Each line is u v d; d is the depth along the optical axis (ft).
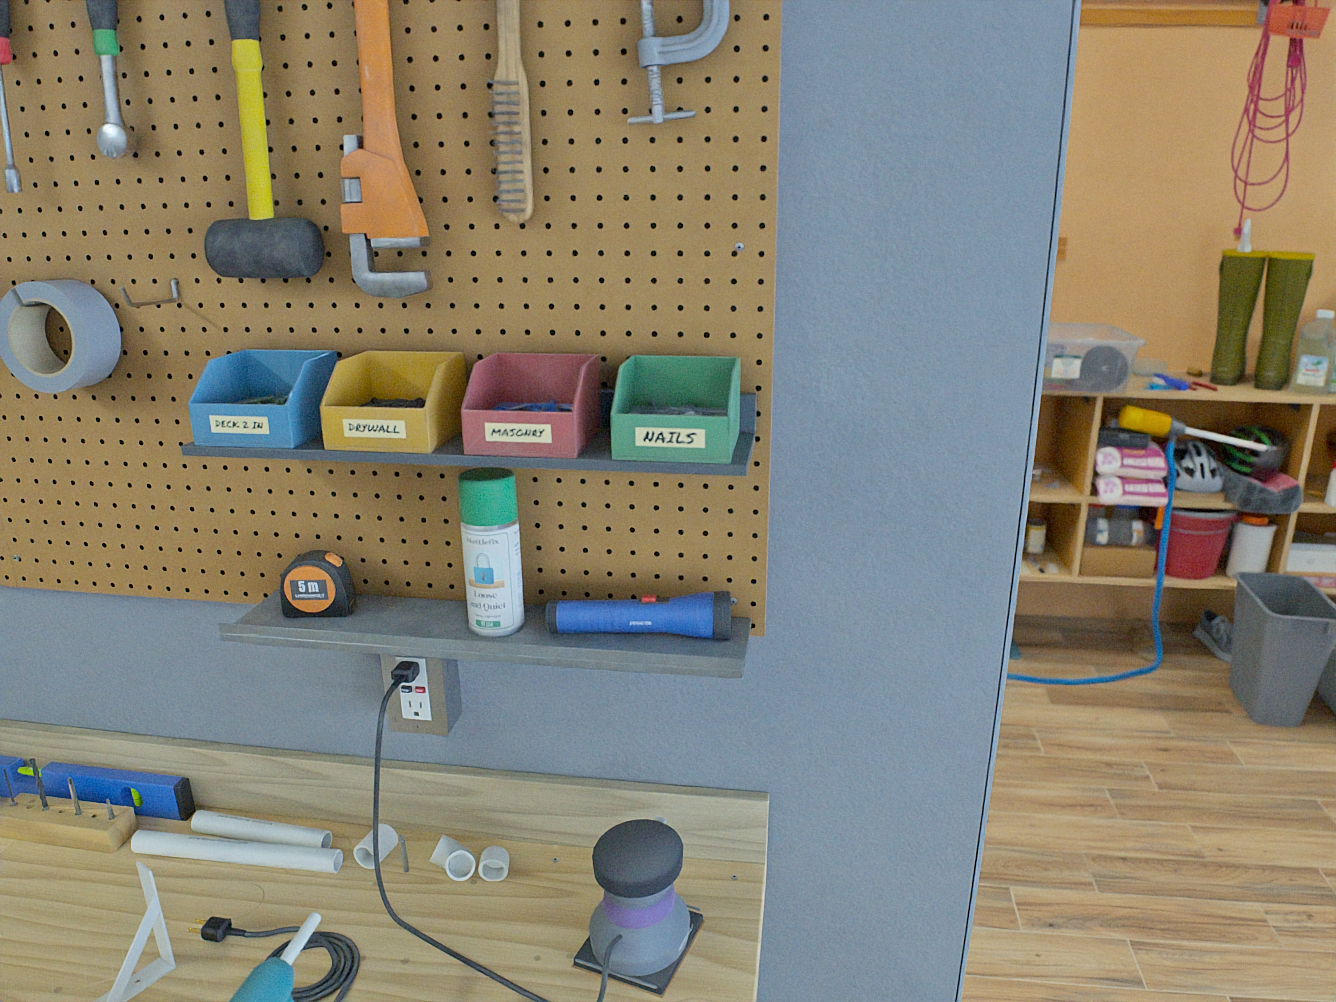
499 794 3.664
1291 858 7.786
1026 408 2.971
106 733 3.925
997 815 8.460
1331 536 10.739
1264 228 10.561
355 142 2.816
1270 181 10.396
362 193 2.835
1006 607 3.190
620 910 3.021
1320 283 10.650
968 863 3.535
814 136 2.810
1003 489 3.064
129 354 3.279
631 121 2.733
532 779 3.637
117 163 3.063
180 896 3.406
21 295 3.066
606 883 2.965
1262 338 10.126
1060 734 9.708
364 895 3.429
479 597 3.072
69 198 3.126
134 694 3.871
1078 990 6.542
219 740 3.878
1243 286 9.951
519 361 3.007
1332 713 9.968
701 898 3.419
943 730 3.372
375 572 3.410
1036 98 2.686
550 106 2.811
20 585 3.677
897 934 3.687
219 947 3.172
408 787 3.720
